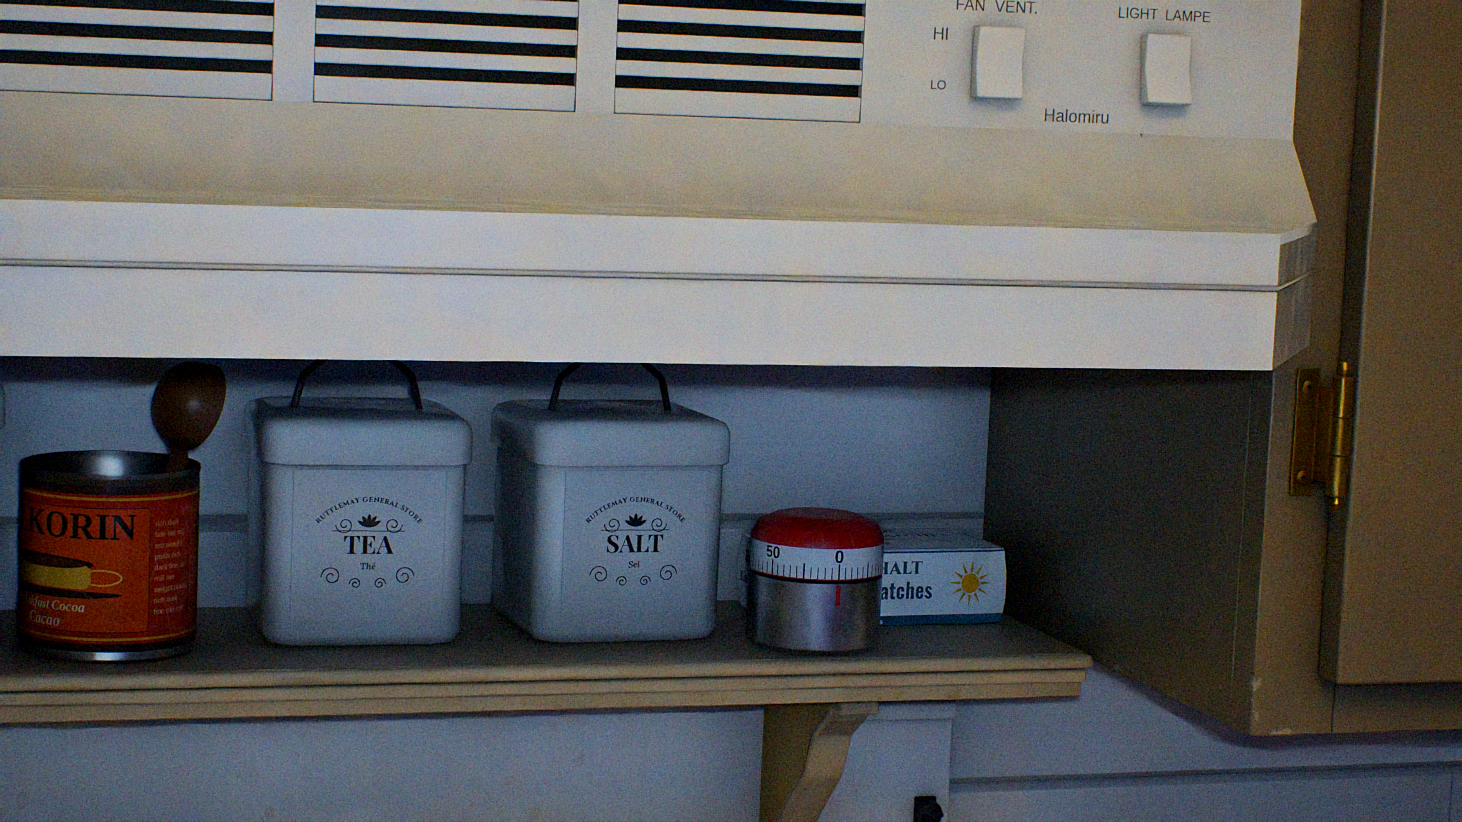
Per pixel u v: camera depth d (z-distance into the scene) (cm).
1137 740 158.0
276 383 141.7
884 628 144.1
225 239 97.0
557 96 112.6
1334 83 123.3
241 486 141.8
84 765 139.9
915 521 152.9
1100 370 140.2
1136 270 107.1
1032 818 156.8
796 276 103.1
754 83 117.0
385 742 144.2
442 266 99.3
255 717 142.1
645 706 133.8
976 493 153.4
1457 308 124.2
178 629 129.9
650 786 148.7
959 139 117.4
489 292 99.9
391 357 99.2
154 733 140.7
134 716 126.8
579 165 111.6
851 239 103.6
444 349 99.7
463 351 99.9
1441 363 124.3
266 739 142.4
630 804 148.5
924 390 151.8
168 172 106.5
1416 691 128.1
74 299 95.8
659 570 137.4
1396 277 123.1
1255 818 160.9
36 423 138.5
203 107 108.4
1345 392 123.1
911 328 104.7
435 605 134.4
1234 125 121.4
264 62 111.1
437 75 113.1
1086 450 141.7
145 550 128.0
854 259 103.7
